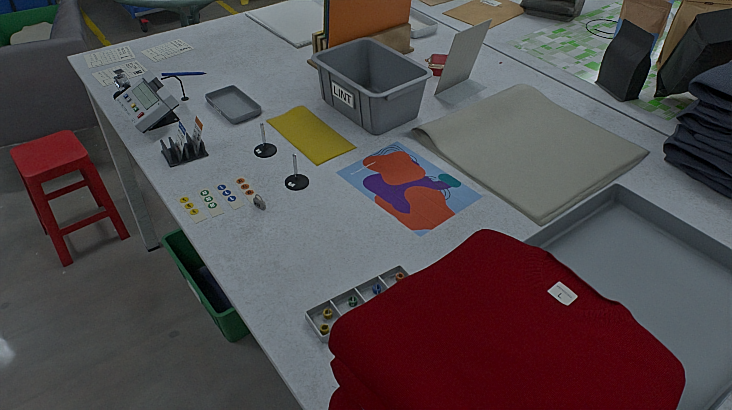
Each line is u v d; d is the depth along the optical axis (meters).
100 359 1.969
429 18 1.970
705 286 1.071
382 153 1.404
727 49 1.333
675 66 1.461
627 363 0.714
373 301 0.794
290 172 1.343
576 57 1.815
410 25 1.774
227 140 1.445
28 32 3.528
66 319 2.100
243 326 1.991
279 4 2.113
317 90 1.645
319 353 0.957
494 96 1.565
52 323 2.086
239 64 1.768
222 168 1.354
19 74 2.296
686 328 0.996
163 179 1.320
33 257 2.342
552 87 1.666
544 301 0.790
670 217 1.165
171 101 1.423
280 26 1.960
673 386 0.695
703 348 0.964
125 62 1.774
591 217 1.220
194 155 1.386
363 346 0.734
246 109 1.554
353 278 1.087
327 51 1.532
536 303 0.787
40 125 2.461
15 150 2.151
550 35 1.943
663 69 1.539
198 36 1.925
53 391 1.874
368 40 1.593
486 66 1.767
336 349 0.747
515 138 1.449
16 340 2.027
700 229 1.199
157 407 1.832
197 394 1.868
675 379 0.700
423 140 1.431
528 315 0.772
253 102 1.554
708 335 0.985
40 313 2.121
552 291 0.805
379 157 1.391
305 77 1.705
